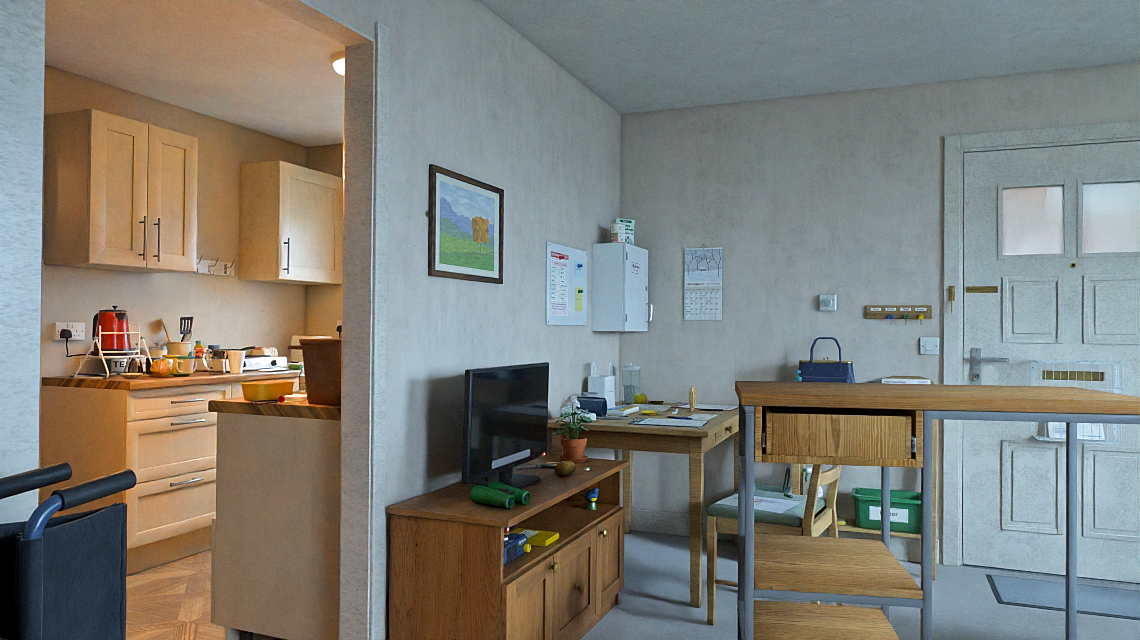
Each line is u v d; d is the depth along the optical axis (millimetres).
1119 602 3278
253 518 2557
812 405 2072
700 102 4240
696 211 4315
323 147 5316
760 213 4180
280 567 2511
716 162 4275
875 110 3964
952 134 3826
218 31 3265
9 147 1325
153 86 4027
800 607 2504
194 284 4501
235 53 3529
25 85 1349
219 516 2614
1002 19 3072
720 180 4265
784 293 4127
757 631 2303
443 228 2702
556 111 3626
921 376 3866
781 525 2887
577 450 3188
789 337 4114
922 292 3869
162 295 4303
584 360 3970
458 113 2806
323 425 2451
